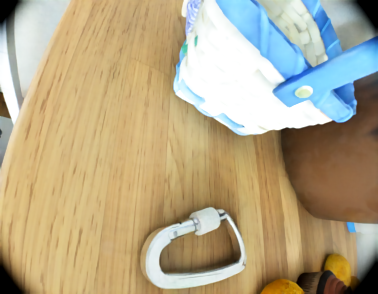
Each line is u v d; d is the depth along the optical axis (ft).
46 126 0.380
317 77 0.324
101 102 0.468
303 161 0.806
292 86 0.359
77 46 0.469
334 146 0.687
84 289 0.334
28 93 0.377
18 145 0.340
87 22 0.504
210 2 0.340
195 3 0.436
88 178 0.403
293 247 0.771
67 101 0.420
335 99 0.376
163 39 0.665
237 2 0.292
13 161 0.328
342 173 0.670
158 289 0.416
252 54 0.368
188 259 0.482
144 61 0.586
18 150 0.338
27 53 1.684
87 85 0.458
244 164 0.727
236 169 0.692
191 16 0.437
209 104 0.572
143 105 0.538
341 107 0.392
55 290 0.305
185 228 0.450
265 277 0.625
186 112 0.627
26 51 1.659
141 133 0.509
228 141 0.711
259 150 0.814
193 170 0.575
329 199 0.751
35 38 1.532
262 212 0.710
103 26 0.533
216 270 0.475
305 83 0.344
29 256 0.299
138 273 0.403
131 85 0.533
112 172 0.436
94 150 0.427
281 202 0.804
